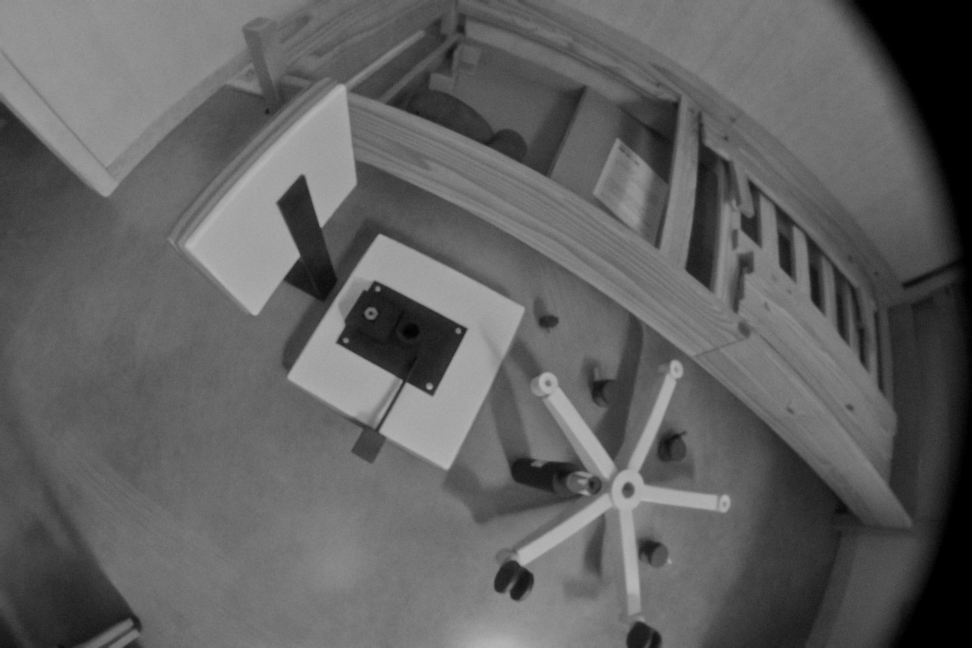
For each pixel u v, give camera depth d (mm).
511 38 828
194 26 638
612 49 660
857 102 293
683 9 459
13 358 627
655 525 539
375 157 584
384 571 532
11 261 706
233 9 689
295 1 828
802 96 403
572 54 746
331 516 557
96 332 643
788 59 366
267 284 448
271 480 572
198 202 293
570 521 482
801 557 483
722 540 519
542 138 776
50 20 344
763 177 530
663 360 626
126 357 628
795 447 451
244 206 322
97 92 548
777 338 434
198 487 565
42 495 545
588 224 442
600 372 620
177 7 559
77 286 675
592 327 644
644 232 677
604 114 743
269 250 409
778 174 555
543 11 673
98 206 739
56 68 425
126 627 448
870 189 392
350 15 532
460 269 674
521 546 470
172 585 514
